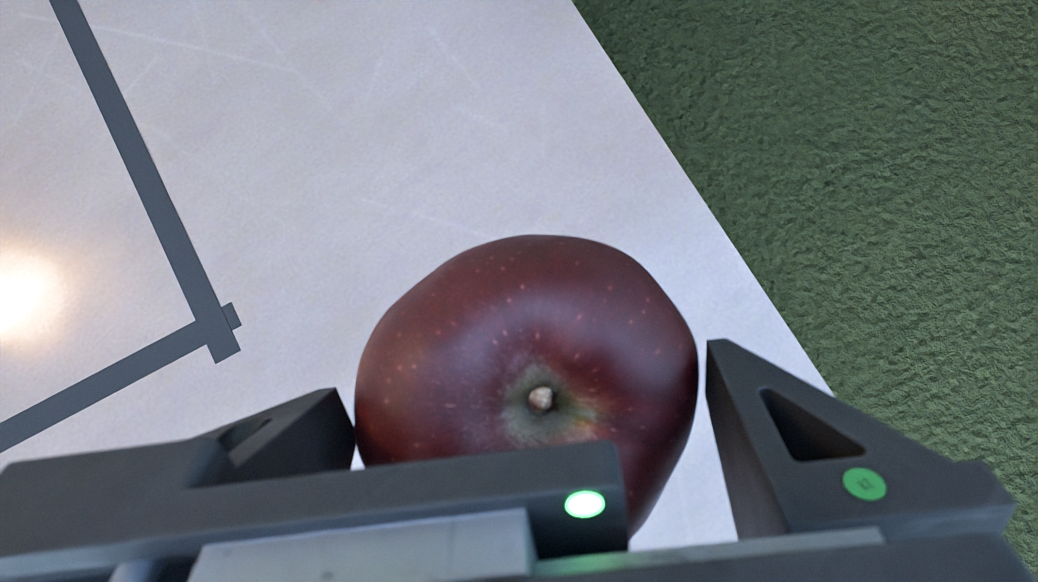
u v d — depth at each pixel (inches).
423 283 5.19
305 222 11.99
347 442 5.35
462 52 12.66
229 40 12.94
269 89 12.65
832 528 3.61
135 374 11.46
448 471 3.02
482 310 4.59
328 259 11.80
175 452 3.40
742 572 2.42
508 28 12.74
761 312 11.25
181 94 12.71
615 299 4.62
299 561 2.85
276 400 11.25
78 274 11.94
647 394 4.70
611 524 2.99
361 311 11.55
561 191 11.92
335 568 2.80
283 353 11.44
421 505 2.88
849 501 3.66
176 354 11.51
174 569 3.28
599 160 12.02
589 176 11.96
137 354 11.54
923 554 2.38
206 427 11.20
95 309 11.77
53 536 3.06
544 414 5.17
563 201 11.87
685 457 10.75
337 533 2.95
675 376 4.78
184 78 12.79
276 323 11.57
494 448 4.57
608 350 4.57
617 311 4.59
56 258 12.03
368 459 4.84
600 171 11.97
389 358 4.66
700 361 11.10
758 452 4.04
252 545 2.96
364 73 12.65
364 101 12.51
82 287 11.88
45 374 11.53
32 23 13.21
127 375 11.46
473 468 3.01
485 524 2.87
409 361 4.54
